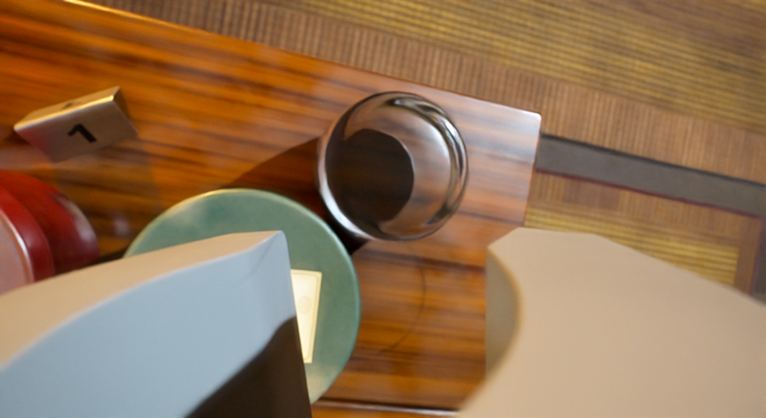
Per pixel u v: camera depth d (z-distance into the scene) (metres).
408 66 1.265
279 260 0.092
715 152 1.493
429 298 0.335
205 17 1.149
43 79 0.277
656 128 1.442
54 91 0.279
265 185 0.307
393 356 0.331
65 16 0.278
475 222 0.340
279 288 0.090
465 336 0.342
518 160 0.346
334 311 0.236
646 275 0.051
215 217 0.222
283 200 0.228
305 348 0.233
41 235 0.224
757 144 1.527
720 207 1.506
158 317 0.057
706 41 1.469
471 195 0.339
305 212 0.231
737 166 1.514
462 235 0.338
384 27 1.247
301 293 0.232
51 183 0.280
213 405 0.067
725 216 1.511
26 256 0.206
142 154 0.290
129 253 0.214
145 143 0.291
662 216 1.460
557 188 1.376
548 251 0.064
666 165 1.456
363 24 1.234
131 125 0.279
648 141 1.438
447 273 0.337
